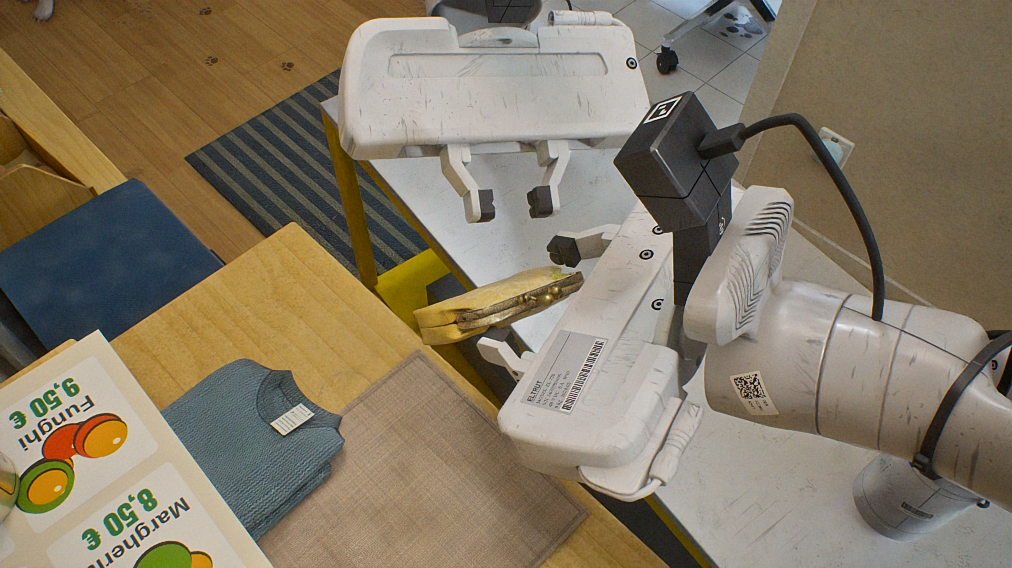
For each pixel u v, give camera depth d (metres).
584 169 1.154
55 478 0.351
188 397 0.709
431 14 0.497
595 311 0.414
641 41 2.368
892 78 1.490
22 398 0.374
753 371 0.349
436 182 1.136
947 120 1.460
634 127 0.489
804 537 0.838
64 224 1.094
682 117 0.311
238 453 0.677
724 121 2.165
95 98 2.195
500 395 1.457
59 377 0.381
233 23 2.400
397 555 0.661
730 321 0.317
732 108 2.197
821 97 1.631
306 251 0.856
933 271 1.685
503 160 1.164
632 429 0.354
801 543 0.835
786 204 0.354
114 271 1.049
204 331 0.794
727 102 2.211
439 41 0.453
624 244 0.444
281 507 0.668
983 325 1.673
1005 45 1.308
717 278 0.325
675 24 2.419
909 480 0.757
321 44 2.345
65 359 0.387
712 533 0.840
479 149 0.486
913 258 1.703
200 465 0.665
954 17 1.341
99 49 2.321
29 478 0.351
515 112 0.465
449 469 0.706
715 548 0.831
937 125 1.480
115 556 0.331
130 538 0.336
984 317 1.659
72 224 1.095
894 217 1.676
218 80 2.245
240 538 0.336
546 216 0.482
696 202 0.310
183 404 0.703
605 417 0.363
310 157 2.062
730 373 0.357
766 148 1.823
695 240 0.333
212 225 1.928
